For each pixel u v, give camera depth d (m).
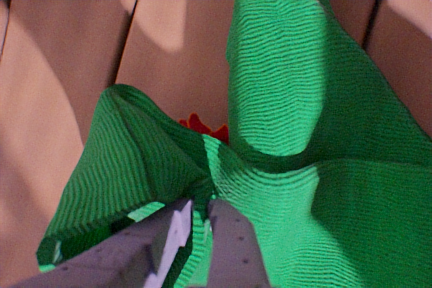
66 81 0.190
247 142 0.118
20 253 0.198
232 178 0.112
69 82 0.190
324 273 0.132
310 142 0.125
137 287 0.078
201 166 0.121
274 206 0.108
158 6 0.174
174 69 0.171
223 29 0.164
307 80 0.117
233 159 0.116
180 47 0.170
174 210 0.100
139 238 0.084
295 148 0.120
